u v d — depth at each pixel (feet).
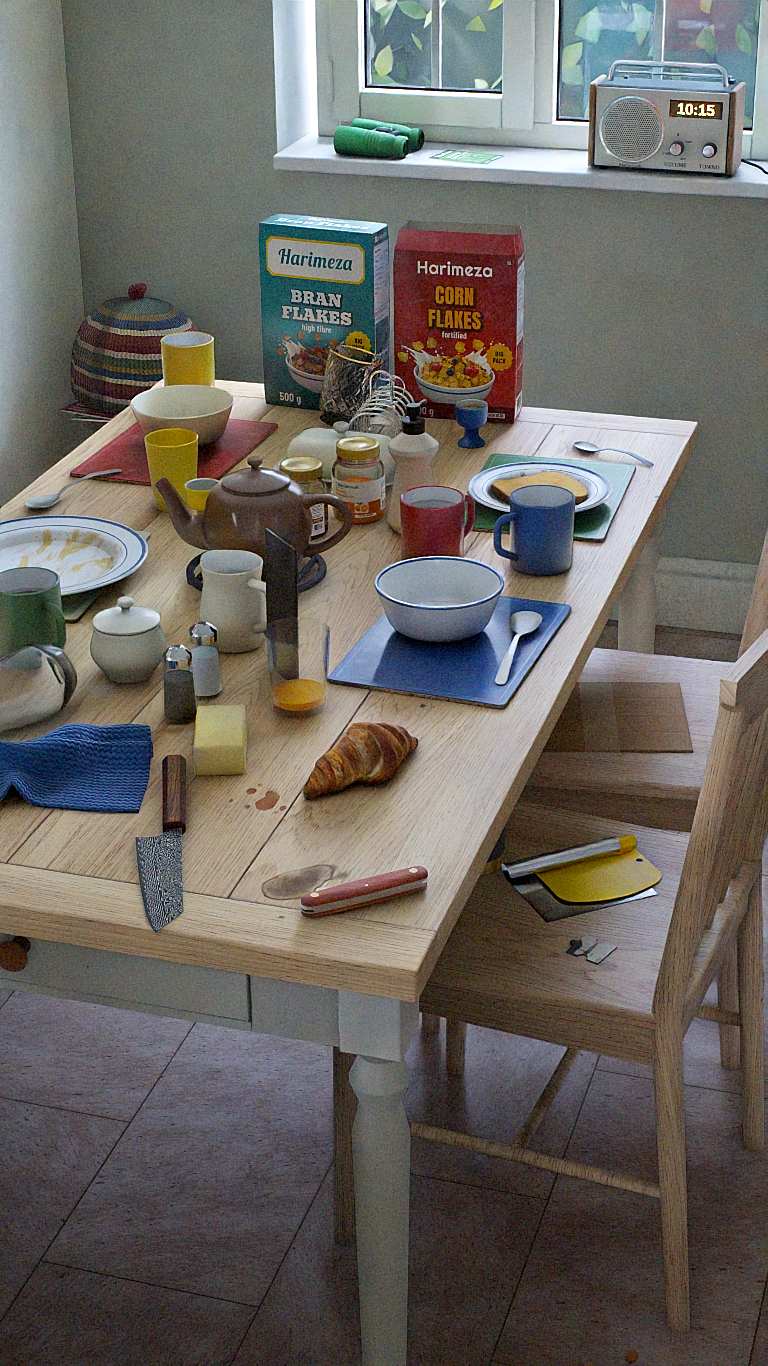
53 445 14.478
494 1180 9.208
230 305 14.339
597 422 10.617
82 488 9.878
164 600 8.710
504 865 8.616
